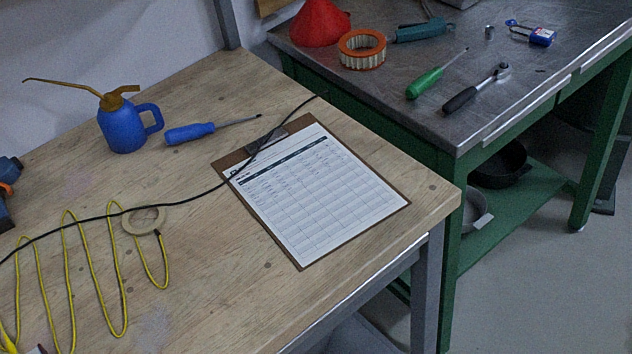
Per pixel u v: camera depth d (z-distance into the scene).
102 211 1.106
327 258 0.972
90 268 1.013
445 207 1.030
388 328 1.870
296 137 1.177
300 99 1.263
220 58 1.404
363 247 0.978
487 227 1.843
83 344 0.916
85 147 1.240
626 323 1.787
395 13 1.446
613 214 2.053
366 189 1.060
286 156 1.143
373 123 1.353
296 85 1.298
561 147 2.310
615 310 1.820
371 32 1.332
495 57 1.281
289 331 0.904
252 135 1.202
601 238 2.003
